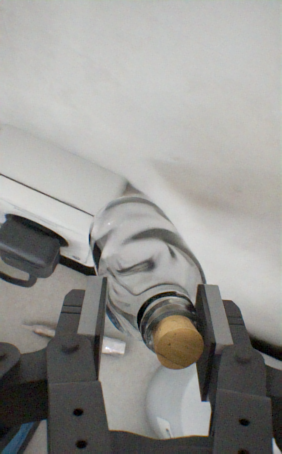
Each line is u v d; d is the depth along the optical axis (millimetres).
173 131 230
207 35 166
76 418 112
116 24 179
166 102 211
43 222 296
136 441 116
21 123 286
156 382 481
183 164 255
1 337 502
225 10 154
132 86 210
